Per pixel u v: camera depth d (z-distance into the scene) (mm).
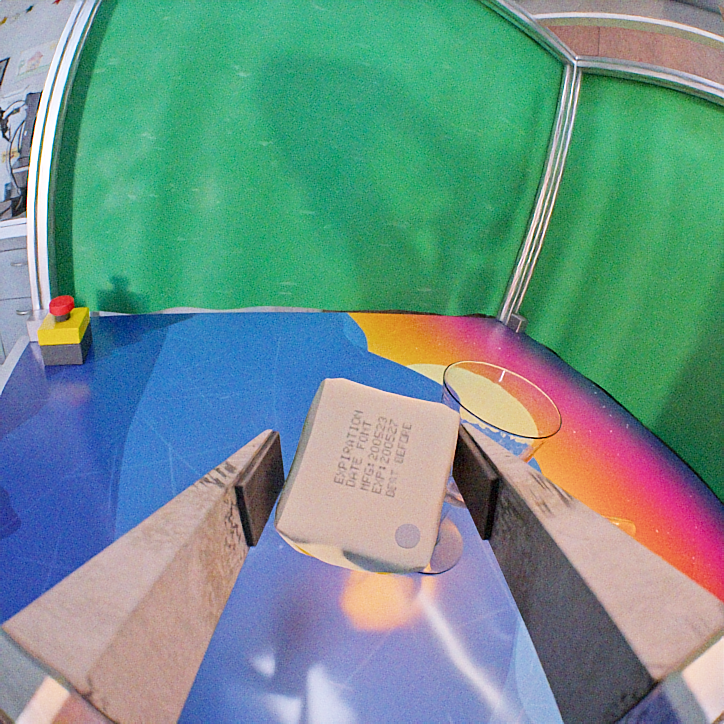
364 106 511
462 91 552
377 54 458
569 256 732
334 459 77
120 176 407
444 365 601
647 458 466
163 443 317
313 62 435
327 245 633
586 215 673
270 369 477
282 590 223
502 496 61
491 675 173
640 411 587
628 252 588
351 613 217
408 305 794
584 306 716
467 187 682
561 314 781
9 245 932
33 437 254
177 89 368
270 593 218
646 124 458
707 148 339
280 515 71
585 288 712
